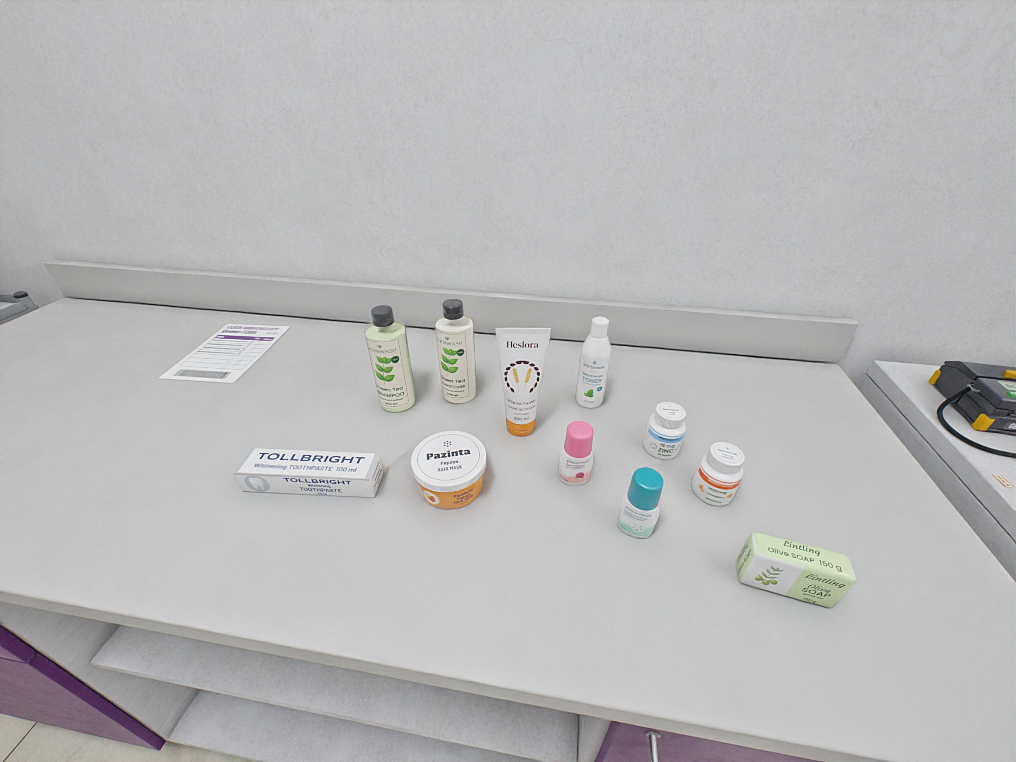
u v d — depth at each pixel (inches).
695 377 32.21
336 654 17.04
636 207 30.48
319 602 18.63
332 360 33.83
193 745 38.05
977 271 29.36
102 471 24.54
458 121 29.17
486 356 34.39
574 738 27.45
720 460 21.49
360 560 20.22
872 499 23.20
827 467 25.04
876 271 30.38
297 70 28.95
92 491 23.40
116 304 41.49
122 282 40.54
